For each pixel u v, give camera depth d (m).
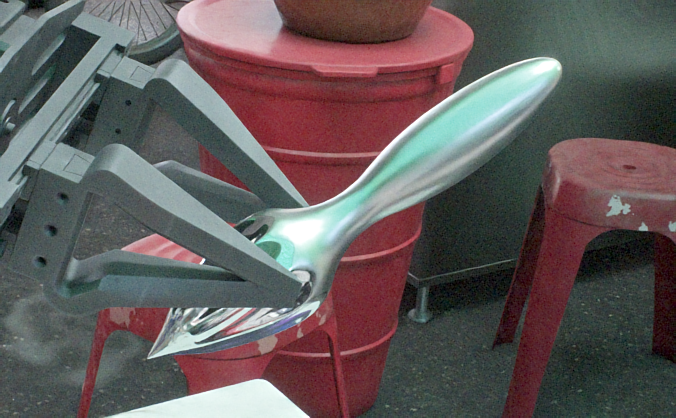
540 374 2.330
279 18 2.228
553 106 2.666
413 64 2.034
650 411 2.475
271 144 2.086
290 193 0.483
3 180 0.398
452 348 2.649
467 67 2.512
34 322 2.627
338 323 2.247
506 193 2.683
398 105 2.075
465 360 2.608
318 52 2.062
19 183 0.405
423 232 2.604
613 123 2.775
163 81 0.475
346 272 2.199
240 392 0.991
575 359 2.641
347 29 2.095
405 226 2.230
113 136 0.488
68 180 0.410
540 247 2.578
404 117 2.095
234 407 0.971
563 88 2.663
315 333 2.249
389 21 2.099
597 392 2.527
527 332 2.342
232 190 0.494
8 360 2.486
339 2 2.058
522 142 2.656
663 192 2.238
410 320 2.746
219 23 2.176
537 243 2.568
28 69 0.460
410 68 2.034
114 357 2.525
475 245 2.690
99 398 2.387
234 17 2.215
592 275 3.004
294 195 0.484
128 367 2.495
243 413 0.964
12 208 0.422
